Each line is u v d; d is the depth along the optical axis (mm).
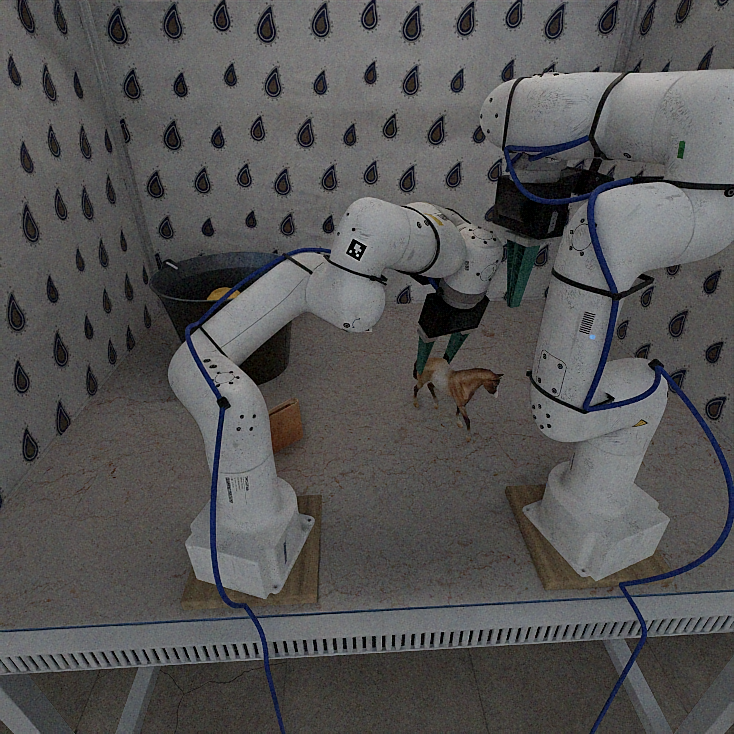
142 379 1086
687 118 395
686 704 1273
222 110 1156
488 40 1108
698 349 929
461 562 653
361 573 640
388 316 1373
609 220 389
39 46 888
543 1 1074
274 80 1129
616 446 556
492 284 1436
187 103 1145
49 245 896
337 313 556
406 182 1267
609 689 1307
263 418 532
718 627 604
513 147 528
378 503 749
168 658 583
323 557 663
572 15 1090
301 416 953
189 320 930
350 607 598
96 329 1051
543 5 1078
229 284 1167
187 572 645
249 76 1122
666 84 416
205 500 759
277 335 1018
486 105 561
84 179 1025
